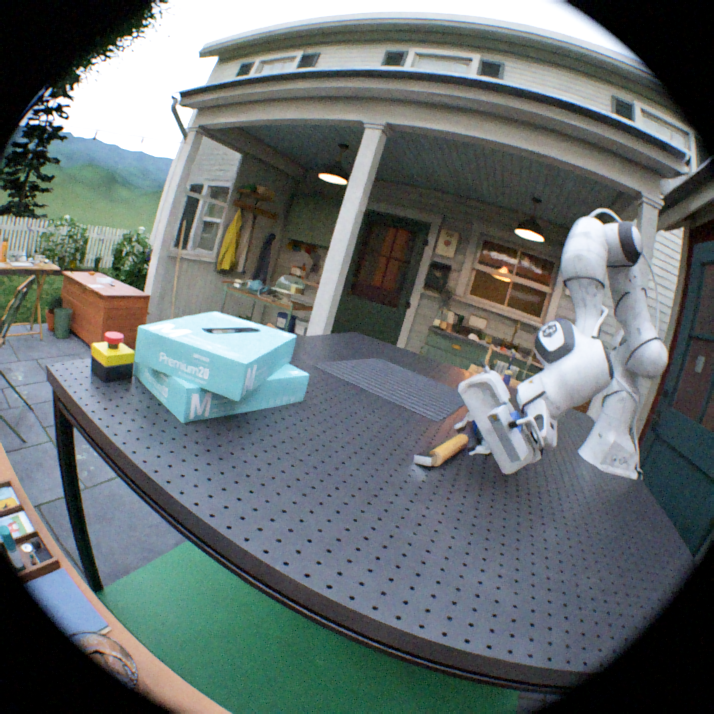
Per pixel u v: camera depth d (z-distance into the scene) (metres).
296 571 0.311
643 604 0.276
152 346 0.534
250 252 4.227
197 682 0.514
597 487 0.672
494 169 2.815
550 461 0.785
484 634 0.259
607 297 3.422
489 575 0.357
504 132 1.863
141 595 0.712
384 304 4.448
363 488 0.506
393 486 0.532
